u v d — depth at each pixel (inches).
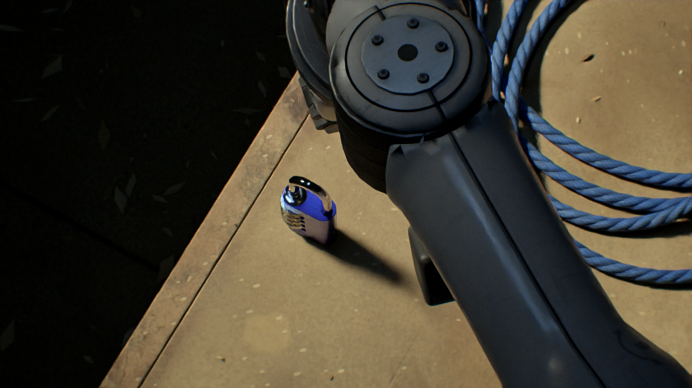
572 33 40.23
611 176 39.25
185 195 74.61
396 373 38.00
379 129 20.81
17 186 74.76
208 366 38.07
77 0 77.19
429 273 25.56
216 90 75.96
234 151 75.15
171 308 38.44
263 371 38.03
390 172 21.00
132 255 73.86
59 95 75.93
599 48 40.12
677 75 39.92
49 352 72.71
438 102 20.66
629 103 39.74
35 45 76.60
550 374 19.81
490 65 21.06
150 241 74.03
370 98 20.77
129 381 37.99
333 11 22.03
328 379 37.97
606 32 40.23
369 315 38.37
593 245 38.79
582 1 40.45
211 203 74.49
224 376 38.00
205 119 75.58
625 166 38.98
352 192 39.17
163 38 76.65
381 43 20.99
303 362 38.08
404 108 20.67
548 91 39.83
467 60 20.87
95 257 73.86
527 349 20.06
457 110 20.70
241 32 76.72
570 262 20.43
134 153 75.15
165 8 77.05
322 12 22.30
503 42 39.61
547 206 20.80
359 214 39.03
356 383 37.94
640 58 40.04
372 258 38.74
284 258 38.75
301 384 37.94
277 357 38.11
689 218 38.96
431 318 38.34
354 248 38.80
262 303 38.46
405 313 38.38
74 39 76.66
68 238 74.01
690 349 38.12
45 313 73.18
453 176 20.63
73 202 74.54
